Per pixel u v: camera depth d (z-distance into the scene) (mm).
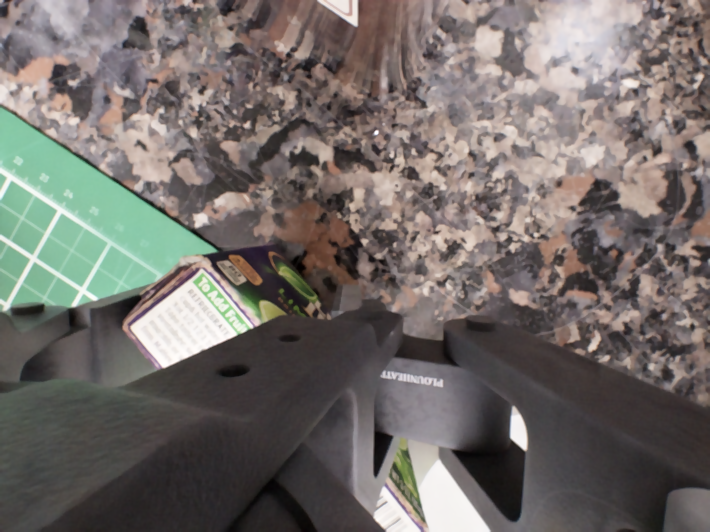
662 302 151
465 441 56
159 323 81
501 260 151
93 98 151
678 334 152
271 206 153
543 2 141
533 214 149
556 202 148
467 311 154
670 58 141
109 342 79
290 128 149
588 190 147
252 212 153
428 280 153
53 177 152
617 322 152
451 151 148
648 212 147
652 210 147
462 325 60
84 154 153
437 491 129
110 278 155
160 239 153
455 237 151
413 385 58
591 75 143
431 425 58
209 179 153
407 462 104
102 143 153
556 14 141
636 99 143
